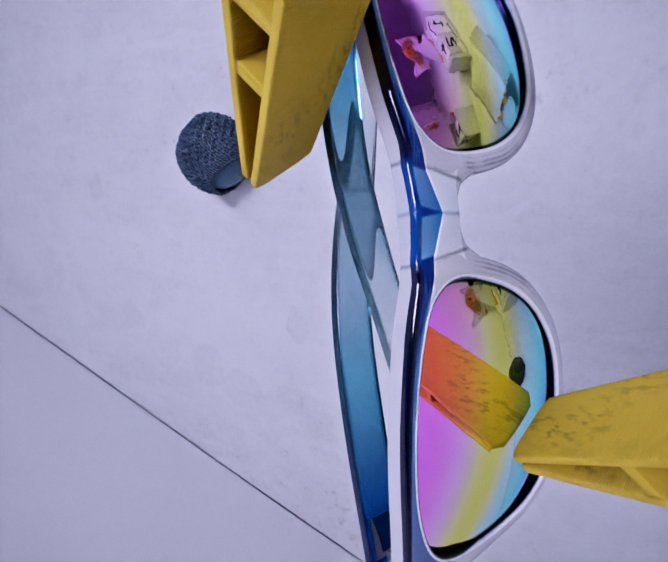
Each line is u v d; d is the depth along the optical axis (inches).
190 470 21.97
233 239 18.51
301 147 3.45
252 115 2.97
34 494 18.46
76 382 24.39
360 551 20.57
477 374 3.06
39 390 23.10
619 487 2.58
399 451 2.76
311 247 17.07
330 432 19.27
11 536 16.83
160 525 19.09
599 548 15.66
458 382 2.96
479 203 14.10
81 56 19.18
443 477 2.98
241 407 21.11
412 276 2.76
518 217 13.74
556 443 2.95
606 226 12.82
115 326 23.37
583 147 12.51
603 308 13.45
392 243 15.68
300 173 16.39
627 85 11.70
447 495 3.04
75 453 20.69
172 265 20.38
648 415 2.47
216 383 21.36
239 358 20.27
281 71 2.40
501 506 3.51
